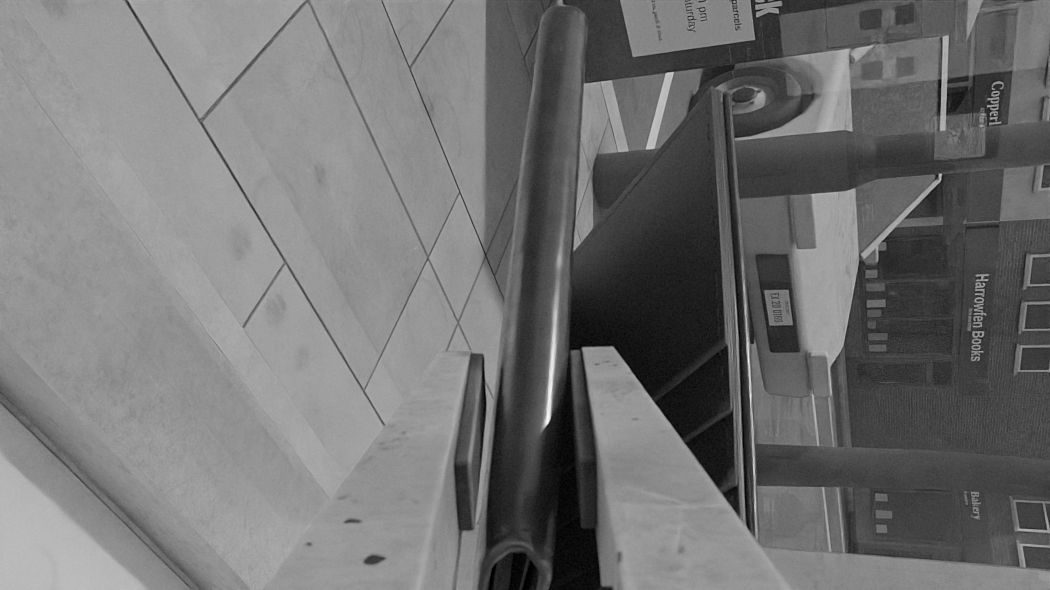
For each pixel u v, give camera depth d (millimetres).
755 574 73
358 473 94
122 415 494
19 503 482
